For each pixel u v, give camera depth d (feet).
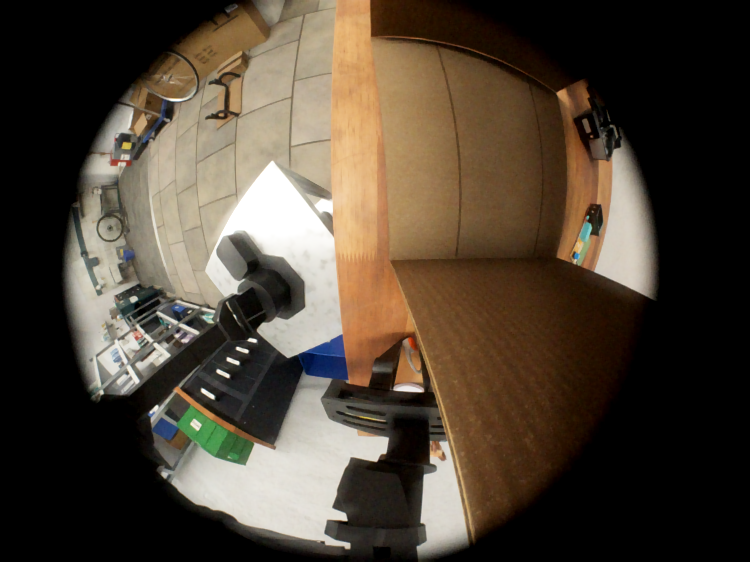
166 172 2.424
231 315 0.735
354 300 0.561
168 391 0.267
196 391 1.453
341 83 0.271
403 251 0.467
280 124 2.240
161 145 1.914
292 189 0.926
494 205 0.377
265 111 2.066
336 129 0.343
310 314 1.324
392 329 0.606
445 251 0.455
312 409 2.969
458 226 0.419
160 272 4.267
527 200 0.345
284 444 1.979
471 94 0.232
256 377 2.175
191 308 4.213
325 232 1.034
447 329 0.171
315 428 2.492
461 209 0.399
